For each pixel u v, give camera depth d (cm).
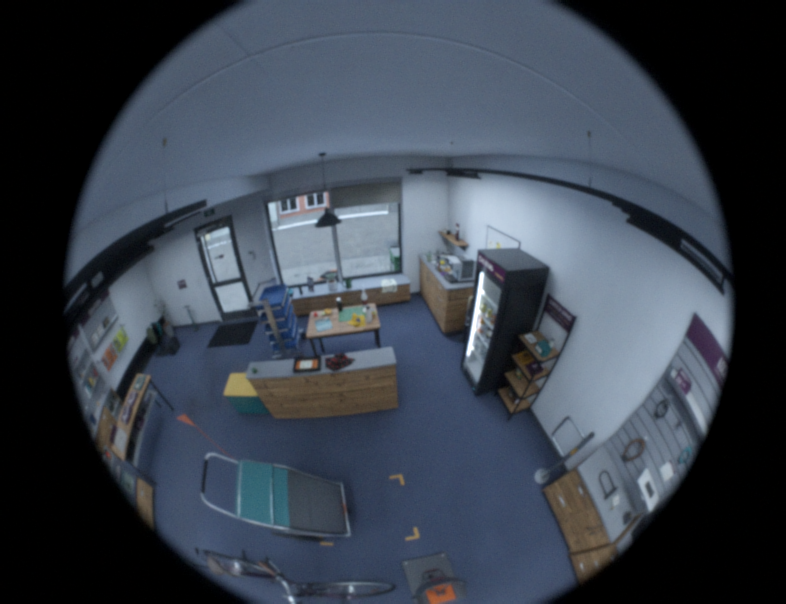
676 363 50.3
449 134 139.7
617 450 89.3
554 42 9.6
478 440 220.7
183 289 365.6
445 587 41.4
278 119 63.5
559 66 17.3
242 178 222.2
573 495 94.8
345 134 128.3
